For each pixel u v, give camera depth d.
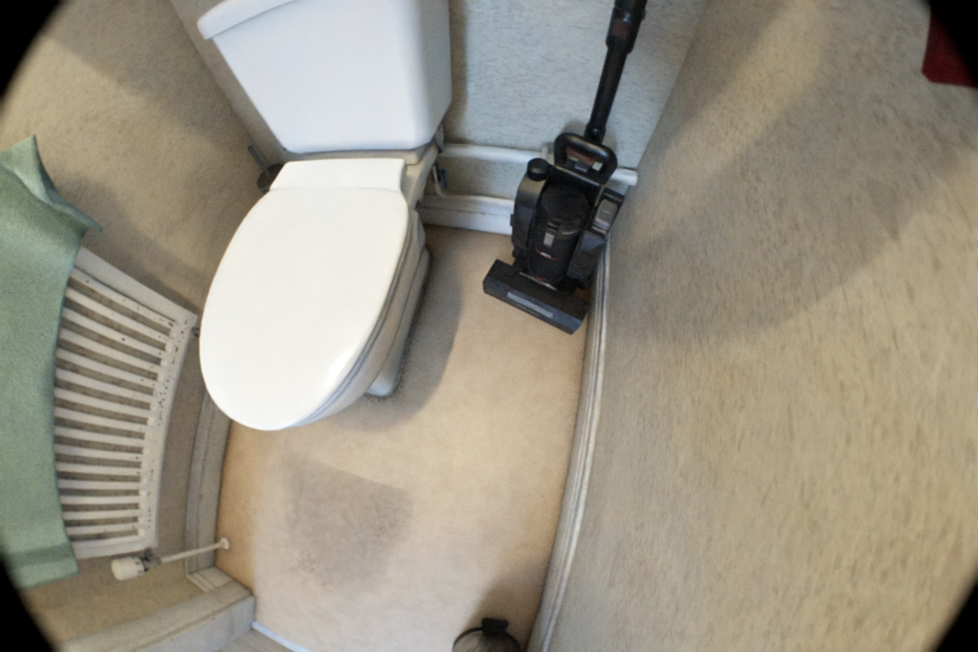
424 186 0.750
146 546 0.311
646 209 0.515
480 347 0.793
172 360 0.460
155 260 0.422
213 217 0.569
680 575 0.212
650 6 0.263
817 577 0.080
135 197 0.327
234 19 0.184
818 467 0.115
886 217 0.077
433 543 0.637
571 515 0.579
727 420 0.227
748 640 0.100
